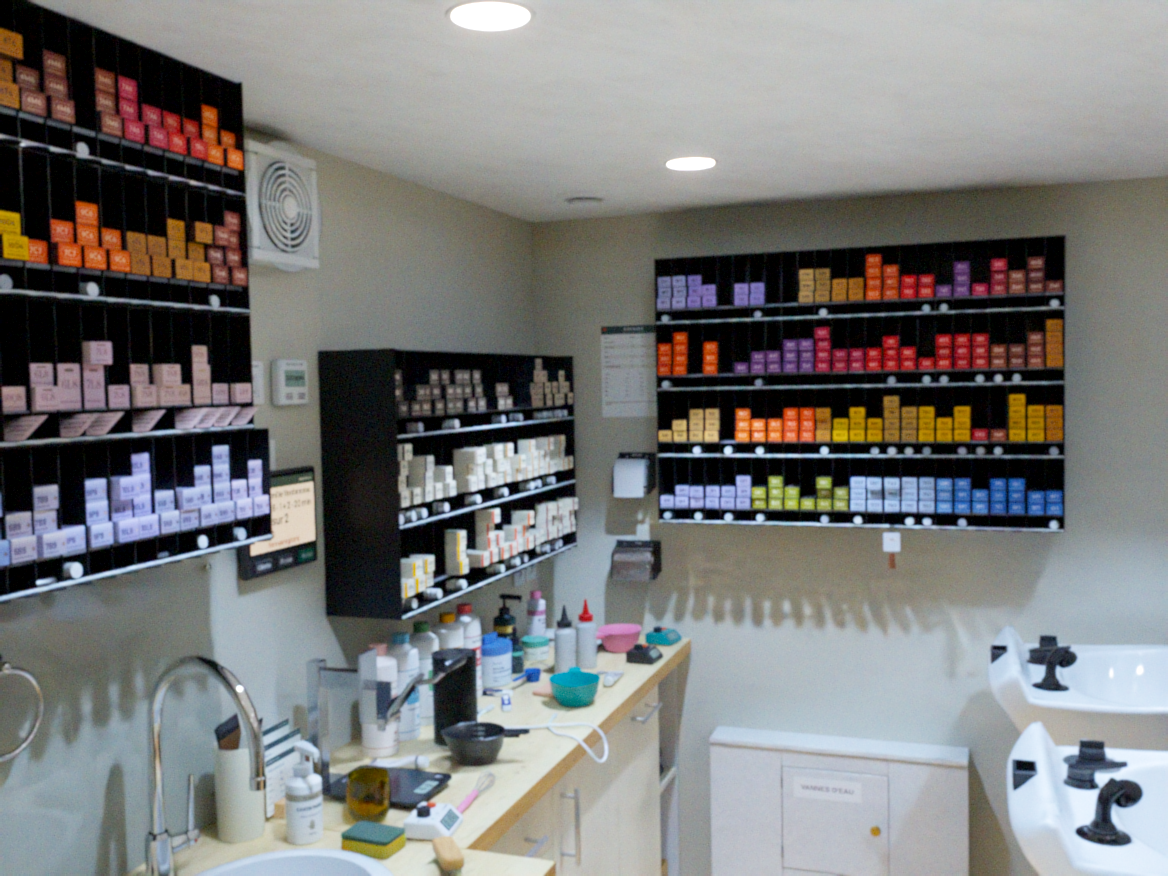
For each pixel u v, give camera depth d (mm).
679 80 1860
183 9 1463
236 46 1626
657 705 2970
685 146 2390
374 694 2118
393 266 2656
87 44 1522
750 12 1521
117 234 1568
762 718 3318
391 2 1452
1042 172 2790
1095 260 2944
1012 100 2044
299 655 2284
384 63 1727
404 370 2408
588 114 2085
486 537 2747
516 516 2960
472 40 1620
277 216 2103
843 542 3208
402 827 1902
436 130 2192
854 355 3000
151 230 1667
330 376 2340
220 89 1824
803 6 1500
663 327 3249
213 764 1939
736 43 1661
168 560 1643
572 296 3448
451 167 2571
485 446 2794
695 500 3164
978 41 1675
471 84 1859
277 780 2048
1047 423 2844
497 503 2756
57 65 1465
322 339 2367
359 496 2332
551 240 3461
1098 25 1609
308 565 2316
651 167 2620
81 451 1502
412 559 2414
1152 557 2937
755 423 3084
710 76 1839
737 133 2273
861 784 3118
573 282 3444
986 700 3098
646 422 3389
